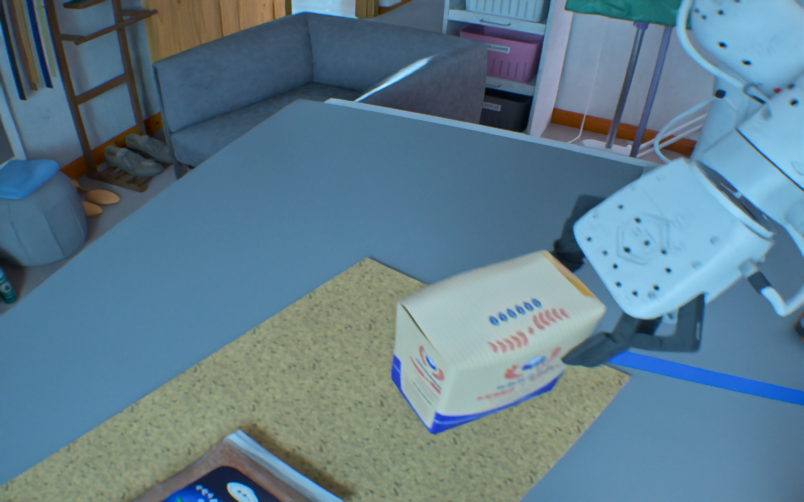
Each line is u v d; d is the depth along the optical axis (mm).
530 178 996
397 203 929
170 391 633
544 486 556
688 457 578
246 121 1911
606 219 418
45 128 2201
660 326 736
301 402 632
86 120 2382
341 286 777
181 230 863
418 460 577
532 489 554
